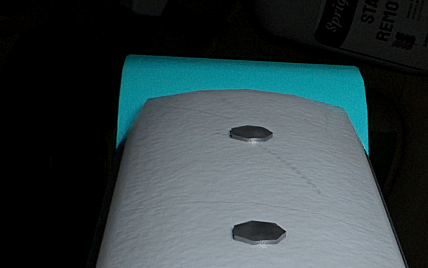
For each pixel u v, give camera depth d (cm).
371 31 75.3
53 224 105.4
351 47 75.5
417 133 84.6
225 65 7.0
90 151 73.5
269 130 5.8
